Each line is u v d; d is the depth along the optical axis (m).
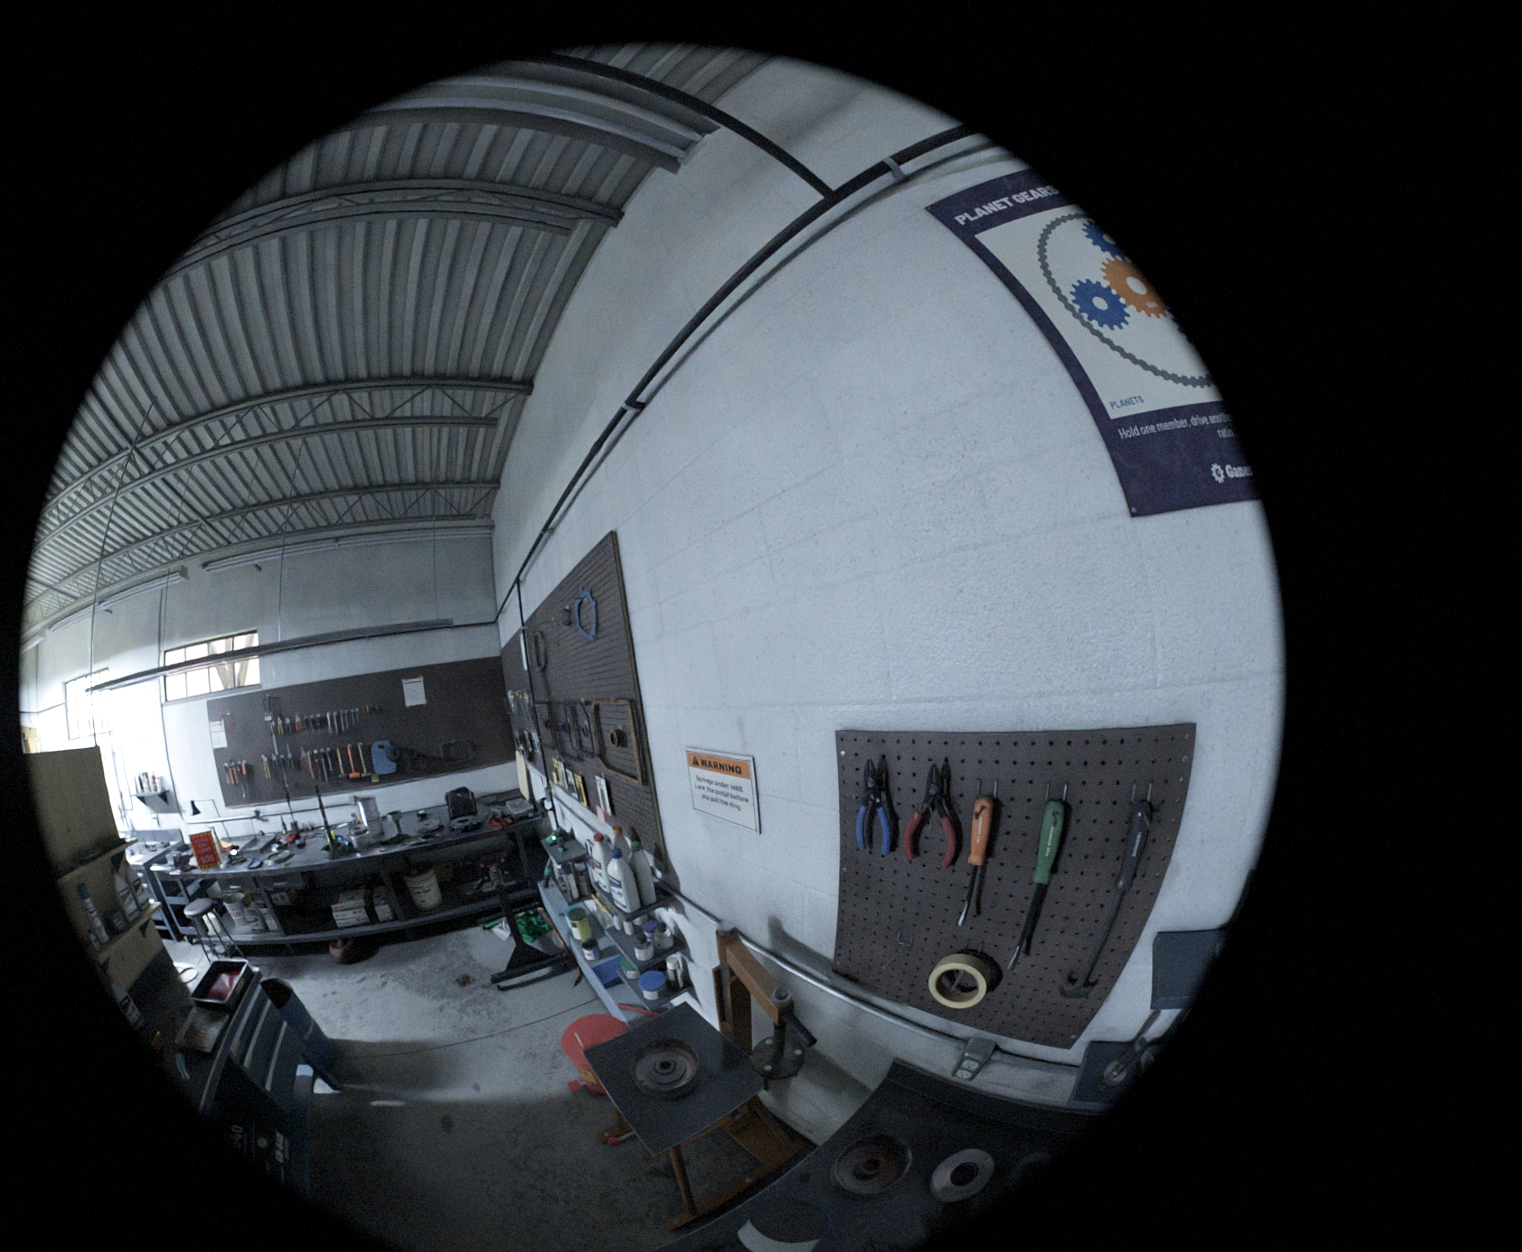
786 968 0.684
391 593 3.189
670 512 0.899
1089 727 0.226
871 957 0.482
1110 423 0.117
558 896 2.526
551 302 1.279
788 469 0.574
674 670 0.988
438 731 3.365
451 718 3.448
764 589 0.680
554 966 1.968
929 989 0.365
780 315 0.472
